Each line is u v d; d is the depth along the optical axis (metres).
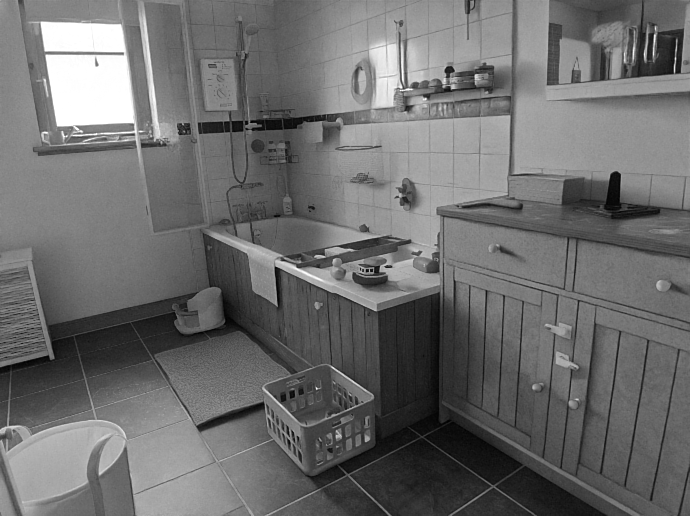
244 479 1.593
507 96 1.823
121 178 2.876
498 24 1.789
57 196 2.696
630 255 1.122
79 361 2.518
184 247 3.183
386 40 2.333
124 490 1.315
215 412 1.956
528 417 1.487
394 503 1.457
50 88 2.720
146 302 3.108
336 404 1.956
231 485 1.566
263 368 2.330
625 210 1.341
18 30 2.426
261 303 2.551
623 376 1.198
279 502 1.483
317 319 2.035
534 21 1.675
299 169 3.321
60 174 2.682
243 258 2.647
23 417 1.997
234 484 1.570
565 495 1.442
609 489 1.279
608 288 1.184
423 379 1.843
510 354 1.503
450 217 1.602
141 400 2.112
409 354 1.771
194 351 2.550
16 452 1.328
